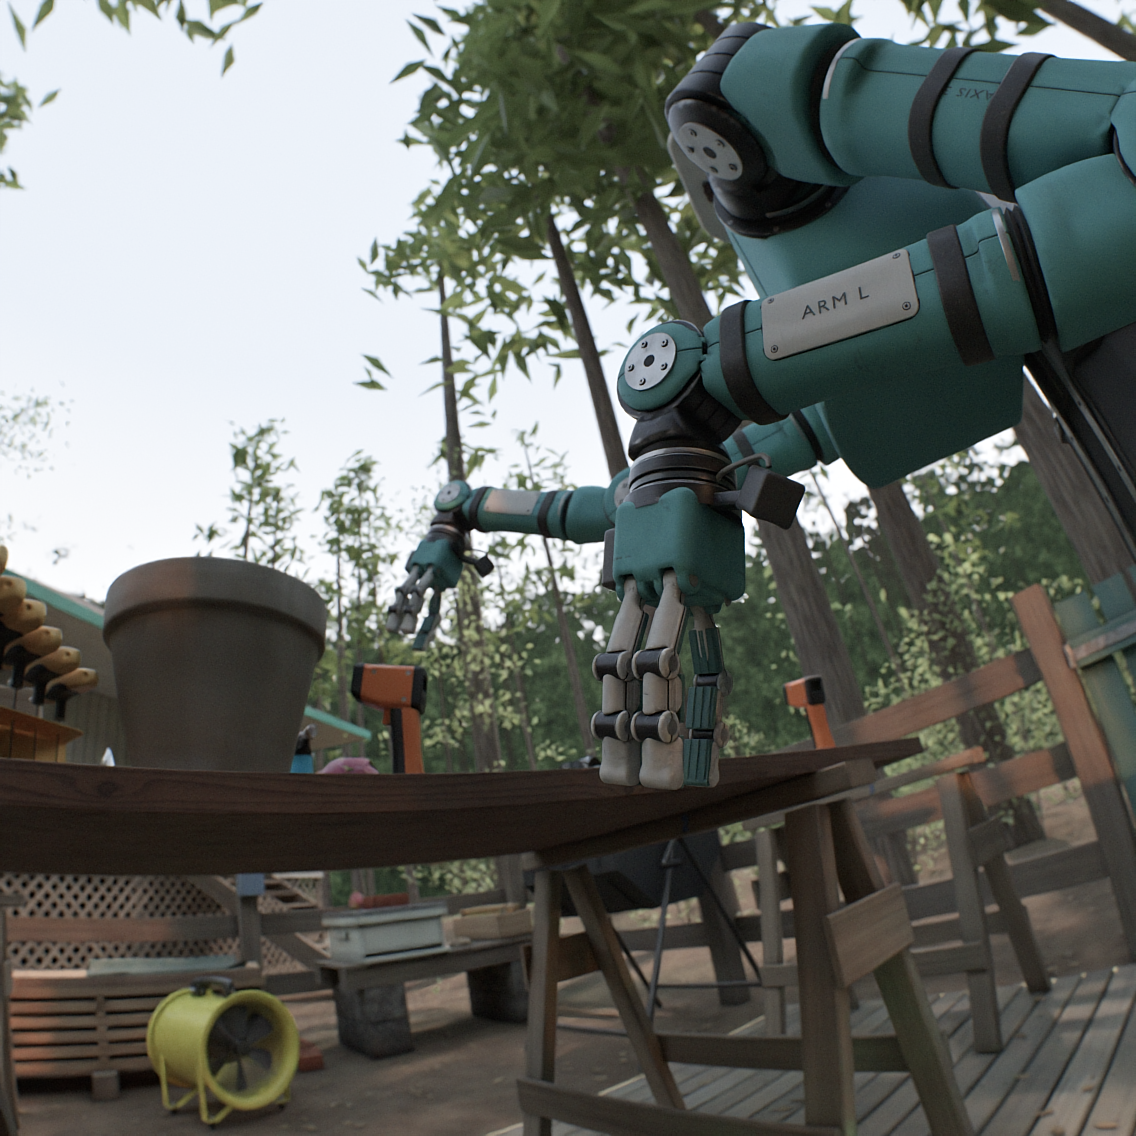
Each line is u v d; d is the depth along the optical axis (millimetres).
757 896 1923
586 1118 935
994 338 255
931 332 268
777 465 772
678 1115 792
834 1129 617
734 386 337
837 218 436
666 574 332
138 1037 1854
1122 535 422
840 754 952
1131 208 193
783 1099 1272
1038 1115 811
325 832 591
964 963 1282
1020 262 230
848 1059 677
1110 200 200
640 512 348
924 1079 799
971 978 1259
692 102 386
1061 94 217
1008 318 242
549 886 1312
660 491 342
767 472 294
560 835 1051
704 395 360
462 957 2731
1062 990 1323
